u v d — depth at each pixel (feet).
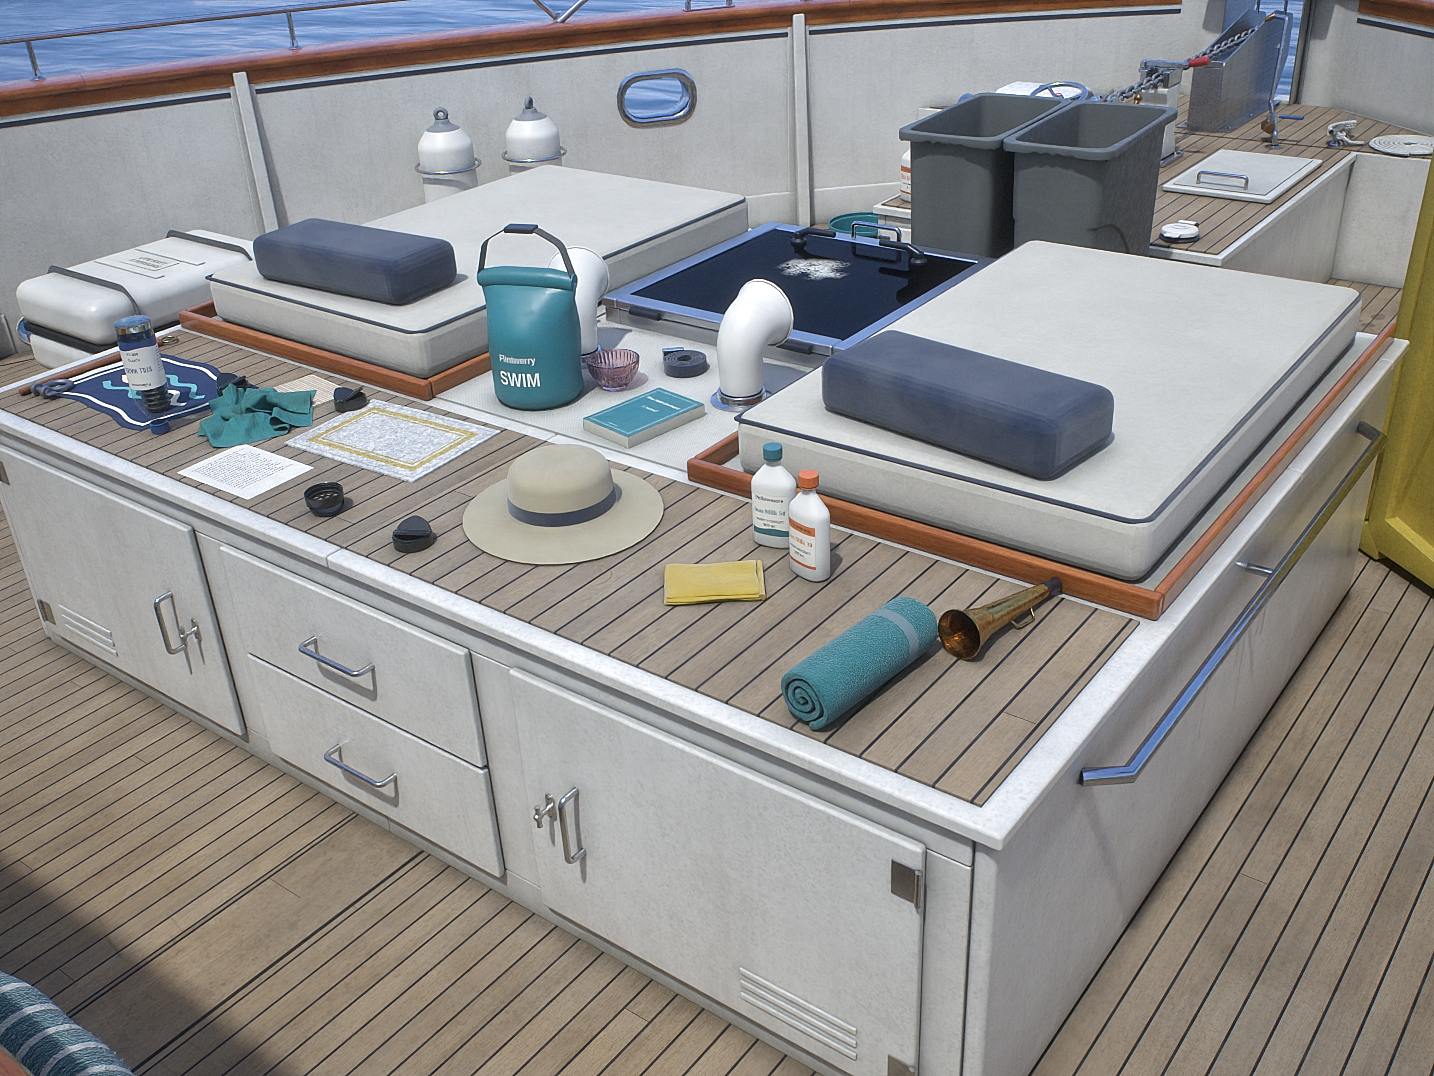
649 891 6.801
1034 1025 6.429
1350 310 8.883
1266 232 13.571
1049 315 8.895
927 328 8.794
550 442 8.485
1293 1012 6.862
